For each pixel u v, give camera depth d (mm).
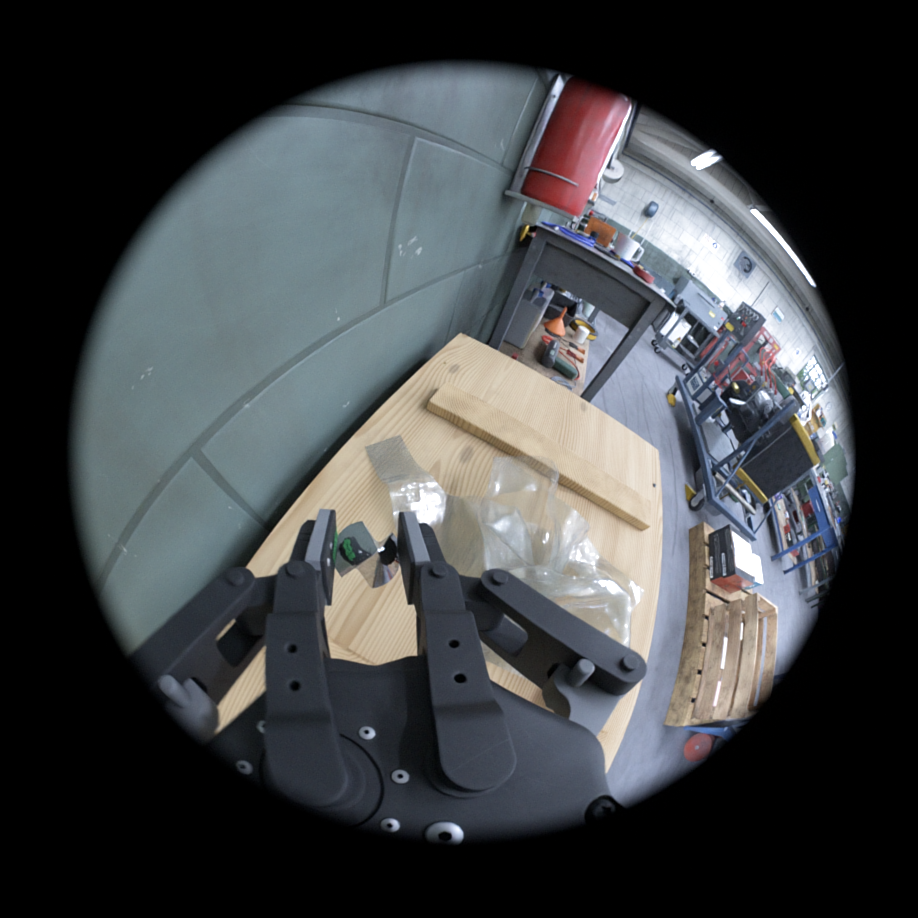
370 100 83
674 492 1439
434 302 491
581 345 1469
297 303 206
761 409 1090
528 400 515
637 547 389
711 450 1507
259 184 89
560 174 328
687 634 869
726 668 544
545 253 716
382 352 424
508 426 429
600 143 246
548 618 65
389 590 273
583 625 63
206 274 104
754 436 1038
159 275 70
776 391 1006
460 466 390
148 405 105
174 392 125
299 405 295
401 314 407
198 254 88
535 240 668
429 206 273
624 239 989
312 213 149
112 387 69
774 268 1781
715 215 1954
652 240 2991
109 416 72
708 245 2437
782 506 1751
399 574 287
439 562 85
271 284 165
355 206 182
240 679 159
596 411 565
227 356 163
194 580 199
